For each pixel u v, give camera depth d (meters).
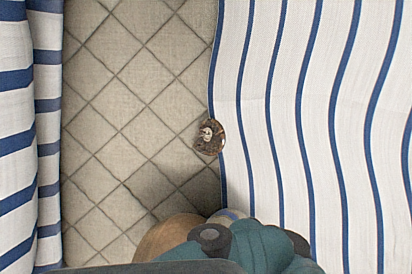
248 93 0.310
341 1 0.271
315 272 0.106
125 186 0.382
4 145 0.246
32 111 0.272
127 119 0.356
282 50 0.292
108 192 0.388
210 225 0.117
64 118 0.374
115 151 0.369
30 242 0.291
